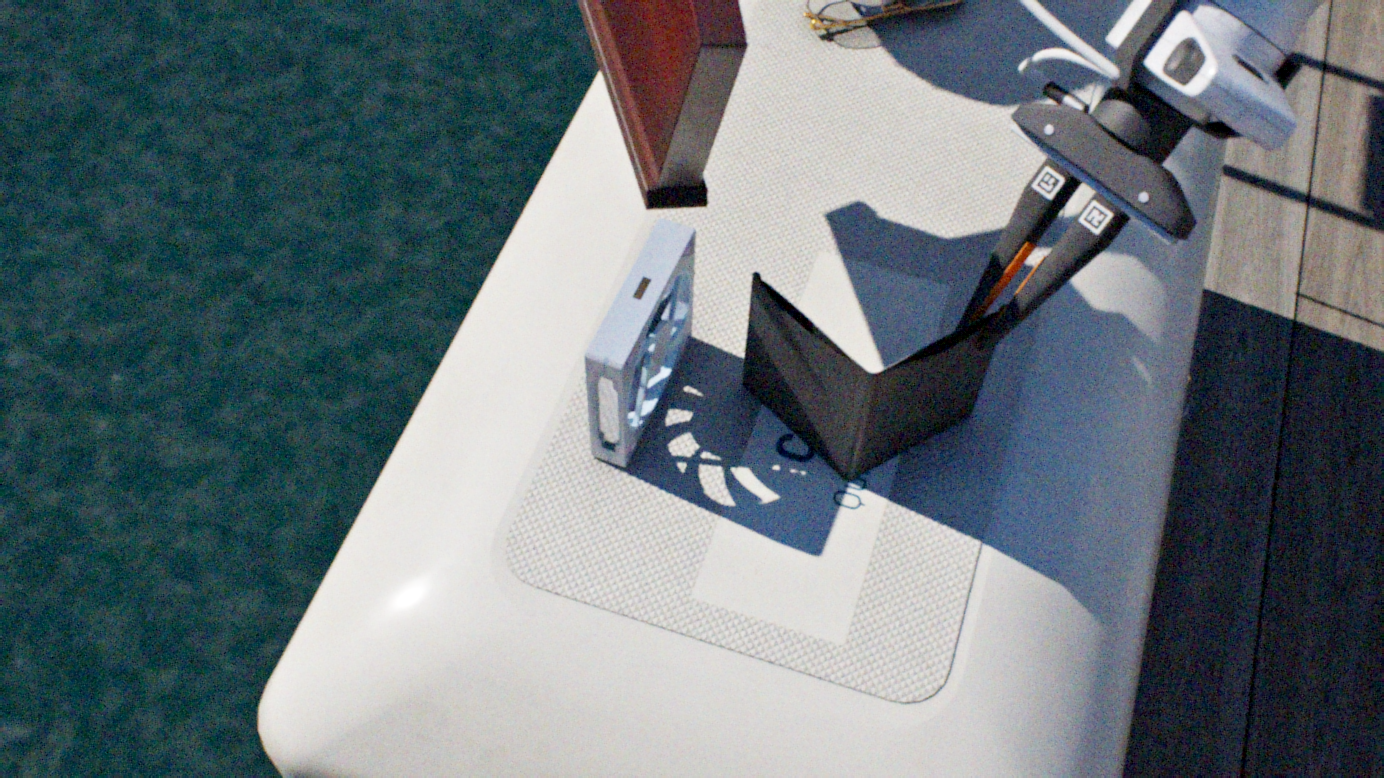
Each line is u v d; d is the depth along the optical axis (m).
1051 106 0.823
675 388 0.968
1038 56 0.819
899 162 1.094
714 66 0.746
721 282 1.022
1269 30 0.752
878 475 0.933
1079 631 0.898
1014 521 0.920
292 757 0.884
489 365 0.998
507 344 1.002
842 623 0.872
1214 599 1.575
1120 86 0.778
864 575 0.891
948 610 0.879
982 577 0.894
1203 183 1.158
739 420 0.955
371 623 0.882
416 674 0.860
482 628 0.868
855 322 1.004
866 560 0.897
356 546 0.946
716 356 0.985
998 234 1.055
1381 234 1.889
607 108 1.163
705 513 0.914
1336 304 1.819
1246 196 1.921
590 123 1.164
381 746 0.866
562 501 0.916
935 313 1.011
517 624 0.868
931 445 0.948
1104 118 0.801
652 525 0.907
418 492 0.942
